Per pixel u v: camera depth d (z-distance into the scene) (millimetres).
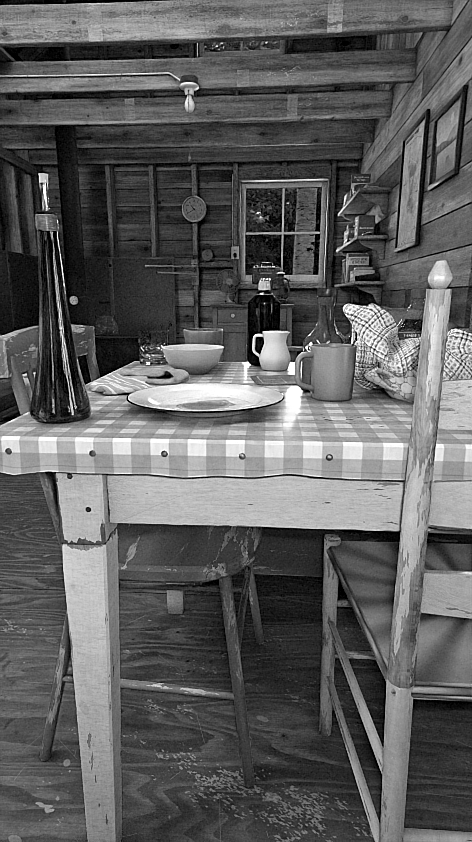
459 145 2301
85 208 5265
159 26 2597
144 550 1060
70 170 4175
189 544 1085
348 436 716
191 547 1072
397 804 737
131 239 5297
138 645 1480
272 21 2557
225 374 1287
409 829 766
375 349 917
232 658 1042
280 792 1052
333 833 976
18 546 2066
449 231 2430
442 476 683
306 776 1085
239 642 1098
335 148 4803
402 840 756
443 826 992
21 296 4818
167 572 992
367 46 4678
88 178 5202
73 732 1194
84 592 810
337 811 1016
